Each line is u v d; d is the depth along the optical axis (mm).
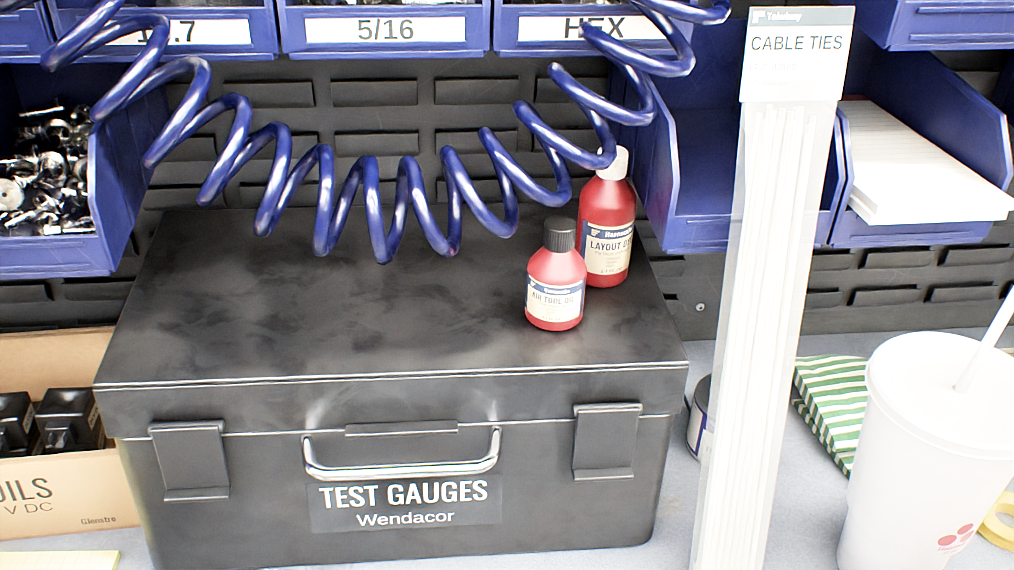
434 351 564
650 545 670
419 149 708
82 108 631
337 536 627
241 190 702
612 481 620
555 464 605
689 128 677
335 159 705
